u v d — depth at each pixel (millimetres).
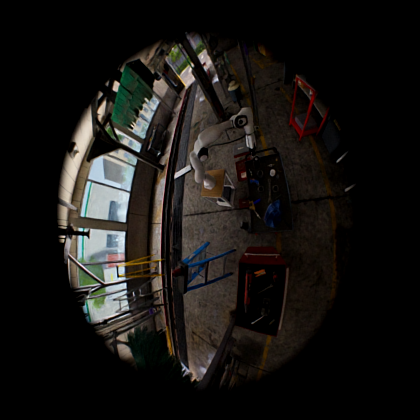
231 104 2242
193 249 2364
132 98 1212
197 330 1923
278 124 1412
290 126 1254
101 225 2289
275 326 487
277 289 565
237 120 520
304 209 1094
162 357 1369
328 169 832
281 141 1382
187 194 2766
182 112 4233
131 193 3502
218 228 2026
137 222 3712
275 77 1378
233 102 2205
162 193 3797
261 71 1645
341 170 673
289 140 1281
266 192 829
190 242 2454
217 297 1788
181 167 3212
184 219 2703
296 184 1202
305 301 834
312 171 1023
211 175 1274
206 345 1674
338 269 603
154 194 4377
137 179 3768
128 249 3184
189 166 2832
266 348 951
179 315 2415
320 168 927
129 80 863
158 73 3236
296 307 897
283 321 954
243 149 1777
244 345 1199
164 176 3940
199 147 679
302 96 1008
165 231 3214
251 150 726
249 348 1124
